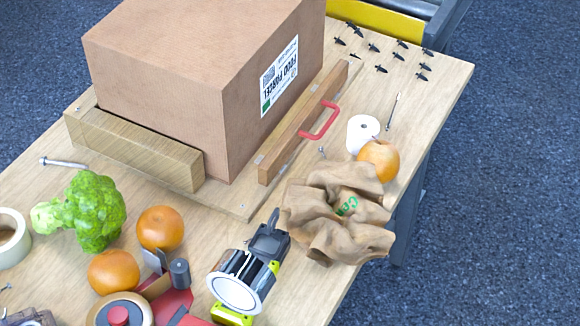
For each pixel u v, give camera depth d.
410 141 1.543
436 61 1.713
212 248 1.362
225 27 1.366
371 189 1.403
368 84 1.660
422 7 1.890
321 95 1.527
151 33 1.355
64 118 1.469
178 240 1.320
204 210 1.422
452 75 1.681
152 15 1.390
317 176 1.411
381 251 1.364
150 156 1.405
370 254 1.330
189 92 1.298
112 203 1.302
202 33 1.355
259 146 1.504
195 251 1.358
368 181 1.400
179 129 1.391
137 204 1.432
